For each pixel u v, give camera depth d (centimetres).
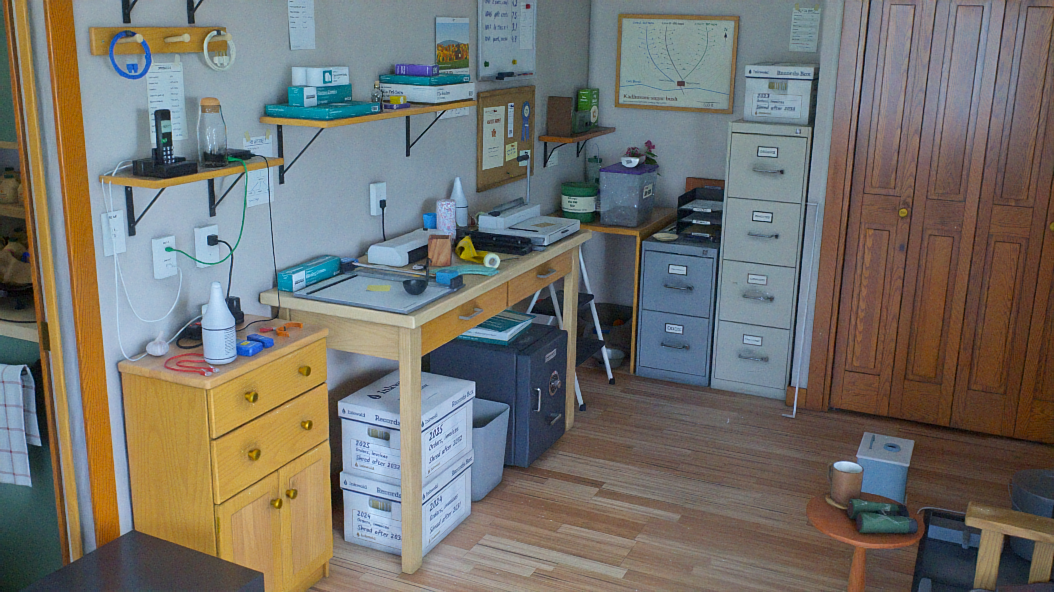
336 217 366.3
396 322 309.4
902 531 259.1
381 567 338.6
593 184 528.5
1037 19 412.4
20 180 501.0
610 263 592.4
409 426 321.1
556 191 550.8
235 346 278.6
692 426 460.8
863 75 444.5
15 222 547.9
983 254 440.3
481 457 379.9
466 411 360.9
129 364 275.6
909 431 460.2
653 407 482.3
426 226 410.3
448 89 377.8
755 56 531.7
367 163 380.2
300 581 314.6
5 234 553.3
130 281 280.6
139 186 260.2
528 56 494.3
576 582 332.0
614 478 407.3
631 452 432.0
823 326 471.2
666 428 458.0
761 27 527.1
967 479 412.8
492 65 460.7
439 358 415.0
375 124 381.9
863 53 439.2
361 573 334.7
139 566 241.6
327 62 350.0
